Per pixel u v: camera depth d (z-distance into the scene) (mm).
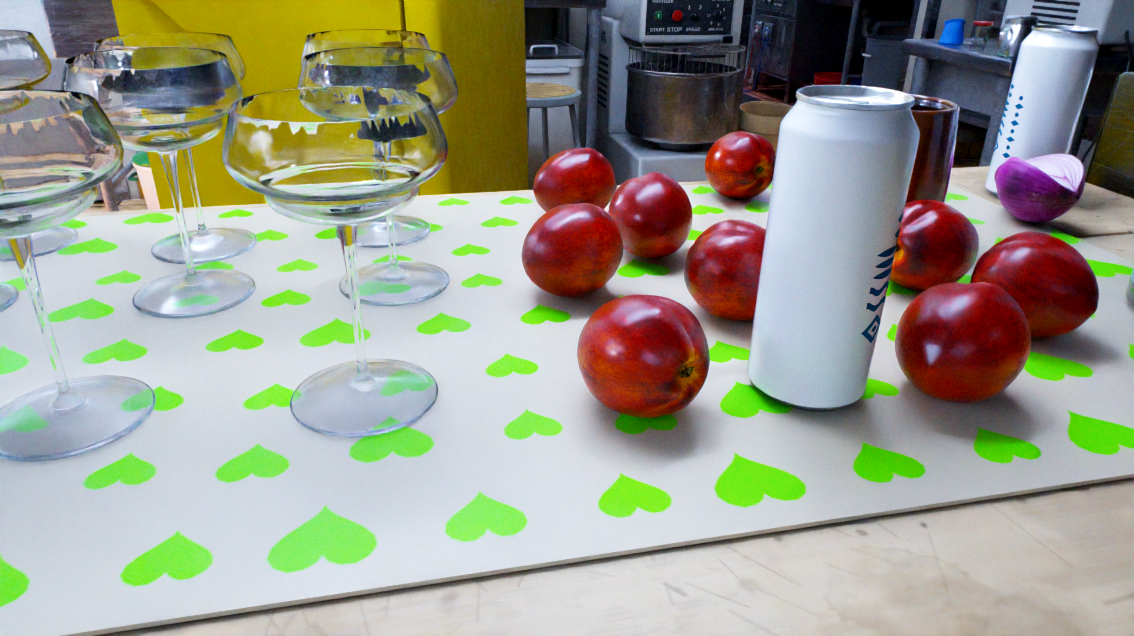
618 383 396
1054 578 328
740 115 3389
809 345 411
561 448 401
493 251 650
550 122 3176
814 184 379
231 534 340
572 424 421
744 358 490
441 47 1267
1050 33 741
